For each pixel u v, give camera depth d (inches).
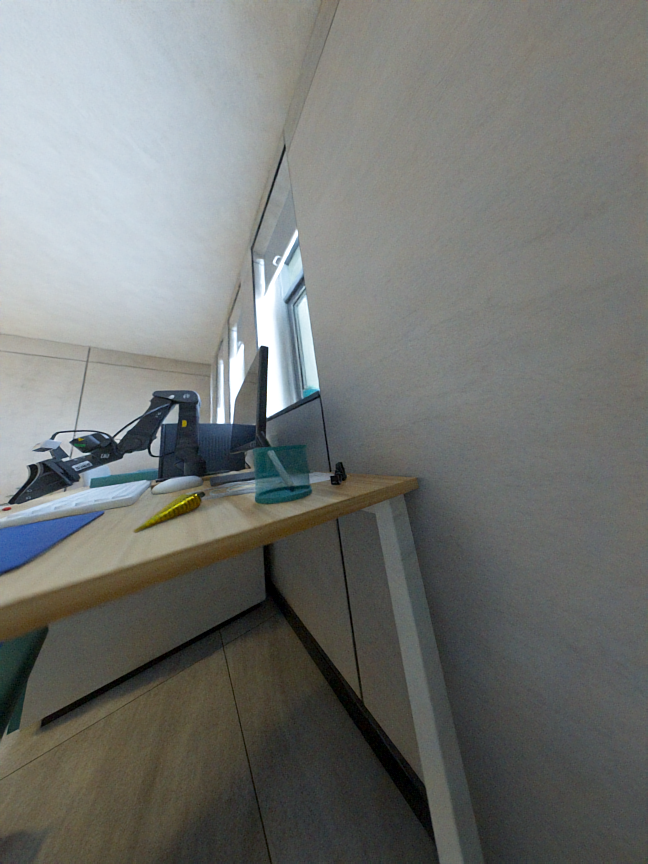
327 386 23.99
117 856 12.96
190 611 27.98
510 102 10.85
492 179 11.39
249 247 57.86
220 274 68.55
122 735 18.80
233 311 80.25
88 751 17.94
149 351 110.74
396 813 13.53
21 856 13.27
